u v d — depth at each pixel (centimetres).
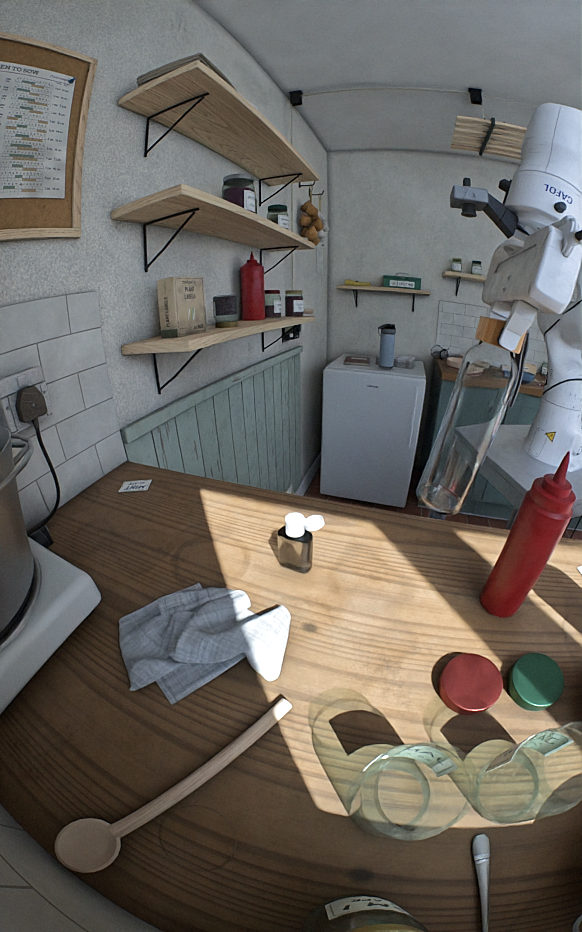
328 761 19.5
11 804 9.5
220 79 31.7
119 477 60.6
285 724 22.8
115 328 57.1
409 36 36.9
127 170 43.8
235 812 15.1
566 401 56.3
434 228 158.7
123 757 17.9
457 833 11.8
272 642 28.2
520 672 23.3
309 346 182.8
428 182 143.6
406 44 41.7
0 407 34.8
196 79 29.6
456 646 28.8
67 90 20.0
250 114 46.1
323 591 37.0
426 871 9.3
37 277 36.9
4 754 13.7
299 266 146.2
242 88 60.7
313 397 207.2
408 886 8.3
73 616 27.6
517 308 22.8
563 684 20.6
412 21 28.5
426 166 137.9
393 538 45.1
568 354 55.7
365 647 30.0
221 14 28.3
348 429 181.6
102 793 14.3
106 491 55.9
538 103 51.0
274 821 14.6
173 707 23.4
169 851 11.0
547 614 30.1
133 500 53.5
